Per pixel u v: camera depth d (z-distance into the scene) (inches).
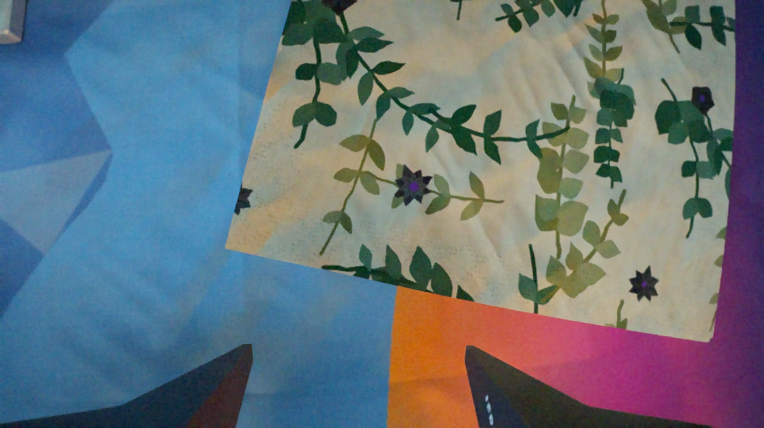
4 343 6.68
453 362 7.55
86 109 7.25
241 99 7.59
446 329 7.60
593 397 7.78
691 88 8.70
